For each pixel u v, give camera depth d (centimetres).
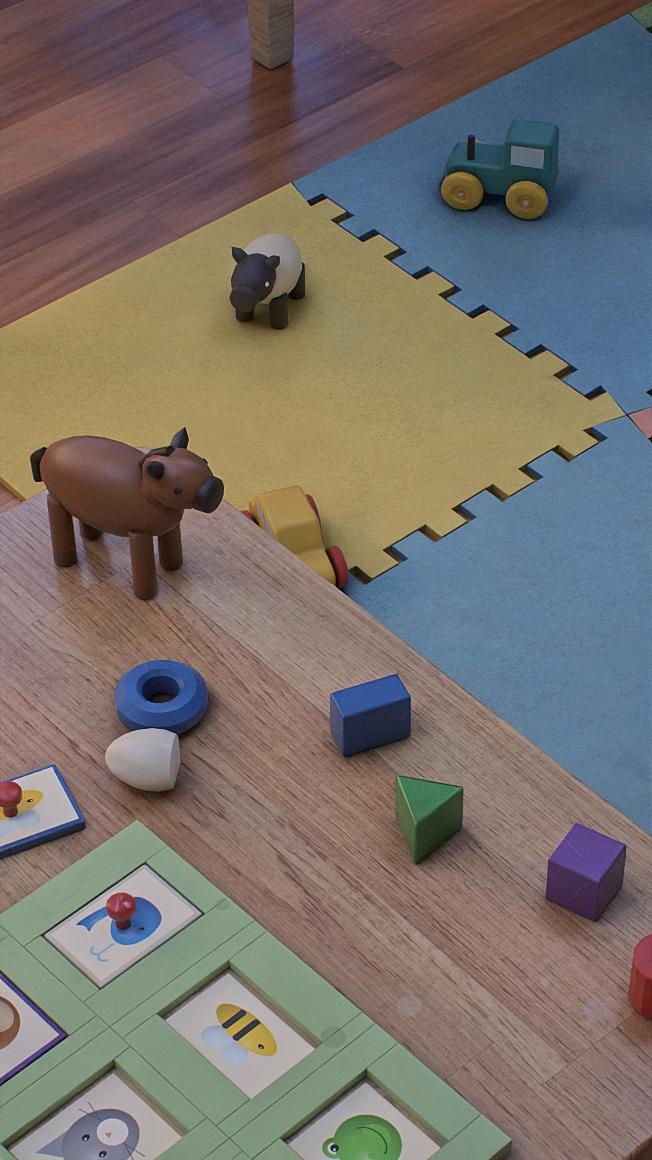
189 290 259.5
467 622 225.3
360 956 143.3
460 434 243.2
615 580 228.8
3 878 147.7
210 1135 133.8
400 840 149.2
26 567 166.0
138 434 243.8
